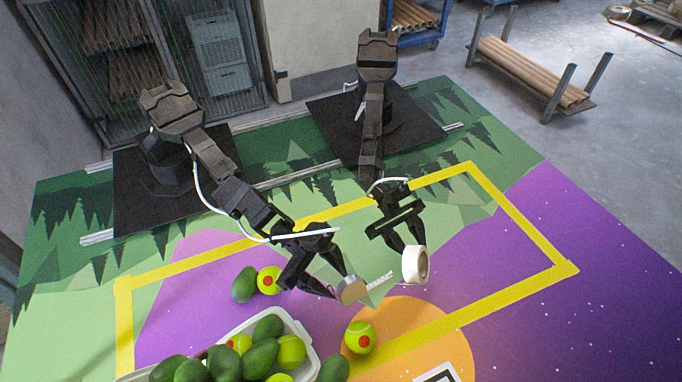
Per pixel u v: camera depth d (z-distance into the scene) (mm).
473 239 974
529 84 2691
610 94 2841
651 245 1915
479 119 1321
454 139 1249
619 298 856
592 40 3436
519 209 1040
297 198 1082
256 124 1292
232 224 1022
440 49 3371
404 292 876
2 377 763
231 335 795
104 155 2467
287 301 865
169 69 2300
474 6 4008
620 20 3711
